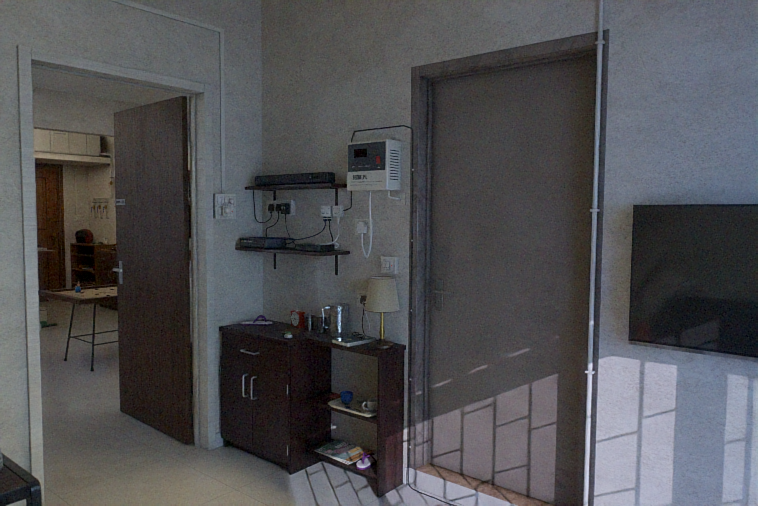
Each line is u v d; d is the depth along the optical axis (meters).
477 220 2.766
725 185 2.022
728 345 1.951
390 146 2.832
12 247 2.557
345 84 3.129
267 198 3.581
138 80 2.960
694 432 2.120
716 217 1.956
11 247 2.554
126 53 2.910
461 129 2.799
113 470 3.111
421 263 2.907
